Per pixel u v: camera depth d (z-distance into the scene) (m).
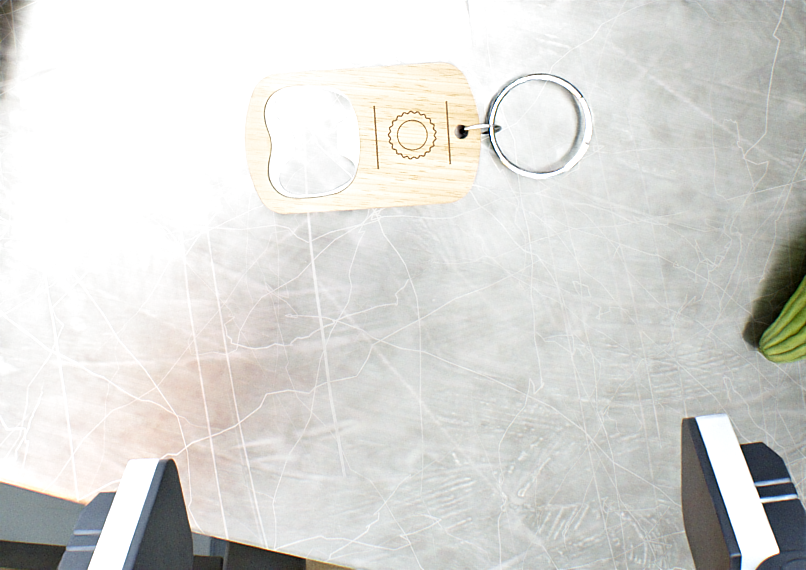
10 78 0.358
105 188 0.359
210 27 0.359
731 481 0.169
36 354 0.360
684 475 0.190
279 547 0.363
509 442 0.364
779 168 0.365
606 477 0.365
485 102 0.362
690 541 0.187
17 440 0.360
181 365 0.361
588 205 0.363
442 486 0.364
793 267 0.365
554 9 0.362
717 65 0.364
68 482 0.361
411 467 0.363
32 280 0.359
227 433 0.362
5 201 0.359
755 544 0.155
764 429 0.366
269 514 0.362
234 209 0.360
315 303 0.362
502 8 0.362
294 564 0.545
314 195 0.358
